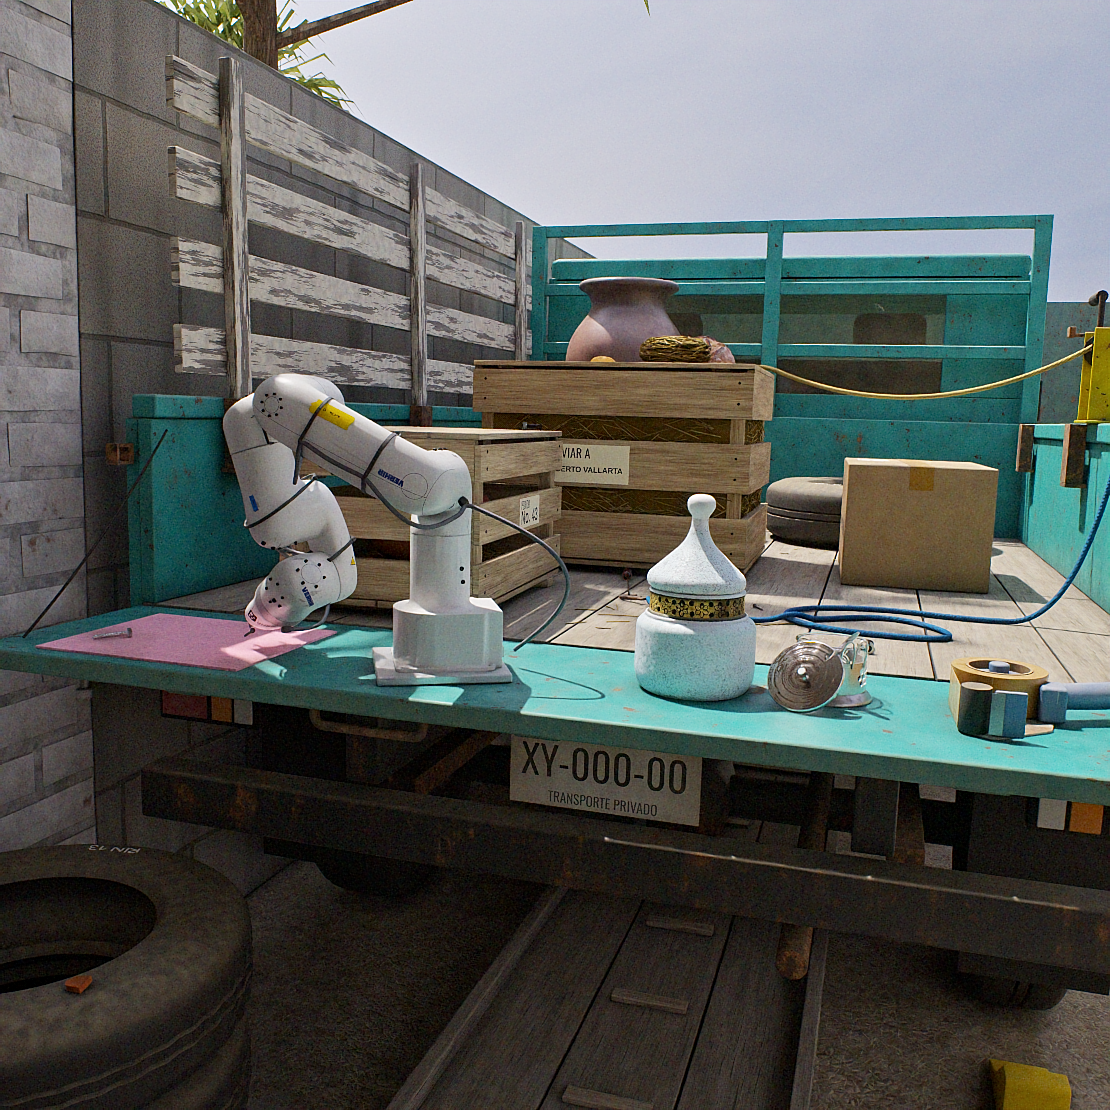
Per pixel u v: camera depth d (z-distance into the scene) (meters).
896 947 2.267
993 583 2.294
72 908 1.576
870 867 1.432
